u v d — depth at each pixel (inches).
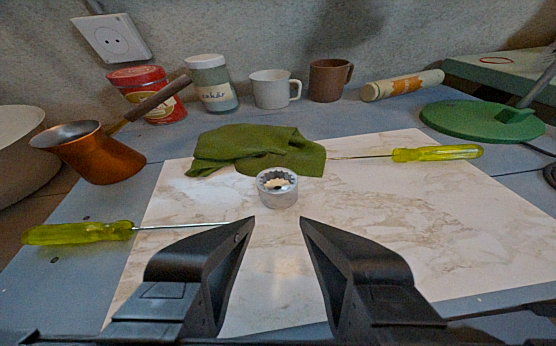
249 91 20.38
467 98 16.03
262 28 15.71
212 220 8.68
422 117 13.78
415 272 6.54
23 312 6.55
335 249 2.86
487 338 18.32
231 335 5.64
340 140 12.64
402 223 7.92
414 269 6.61
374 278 2.33
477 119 11.88
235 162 11.02
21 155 11.63
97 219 9.30
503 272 6.36
